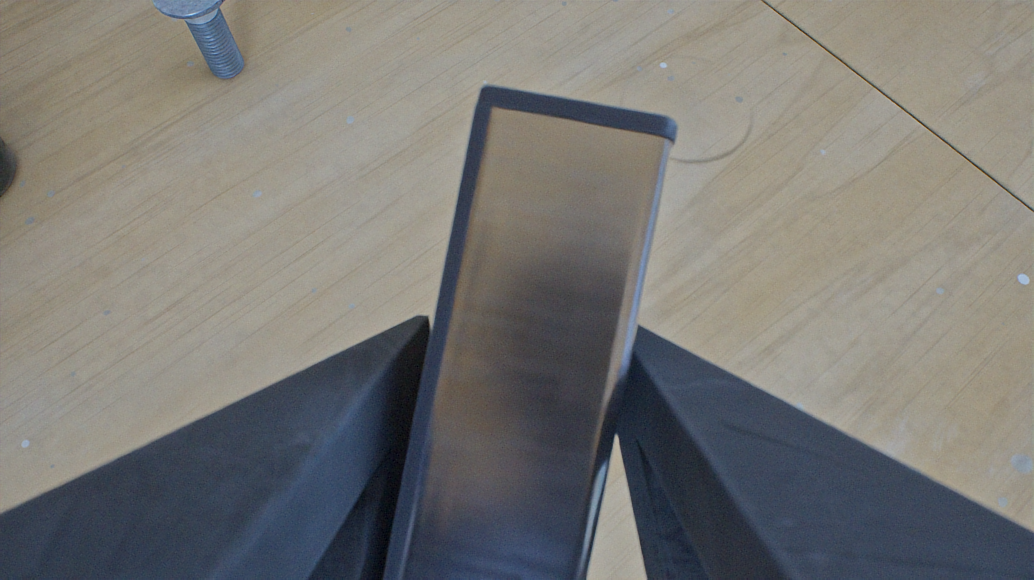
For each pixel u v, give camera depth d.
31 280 0.309
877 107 0.352
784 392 0.293
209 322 0.302
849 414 0.290
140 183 0.329
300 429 0.063
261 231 0.320
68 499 0.051
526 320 0.073
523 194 0.073
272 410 0.067
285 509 0.054
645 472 0.081
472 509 0.073
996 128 0.348
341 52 0.361
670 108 0.350
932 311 0.308
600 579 0.264
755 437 0.062
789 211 0.327
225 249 0.316
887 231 0.324
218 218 0.322
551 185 0.073
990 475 0.281
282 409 0.067
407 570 0.073
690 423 0.065
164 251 0.315
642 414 0.080
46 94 0.349
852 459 0.058
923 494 0.052
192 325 0.301
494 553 0.073
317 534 0.061
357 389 0.072
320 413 0.066
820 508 0.051
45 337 0.298
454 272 0.074
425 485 0.073
